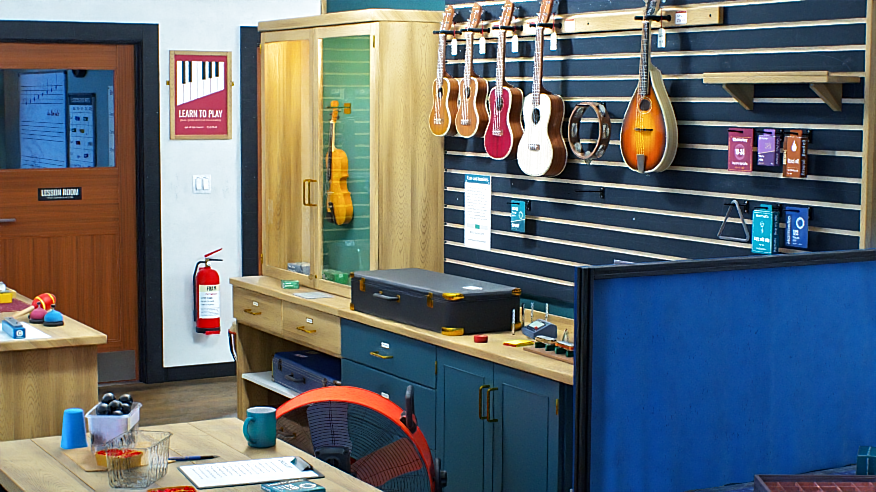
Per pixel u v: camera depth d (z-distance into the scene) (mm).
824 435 4077
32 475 3621
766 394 3952
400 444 4920
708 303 3825
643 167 4935
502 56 5675
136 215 8911
